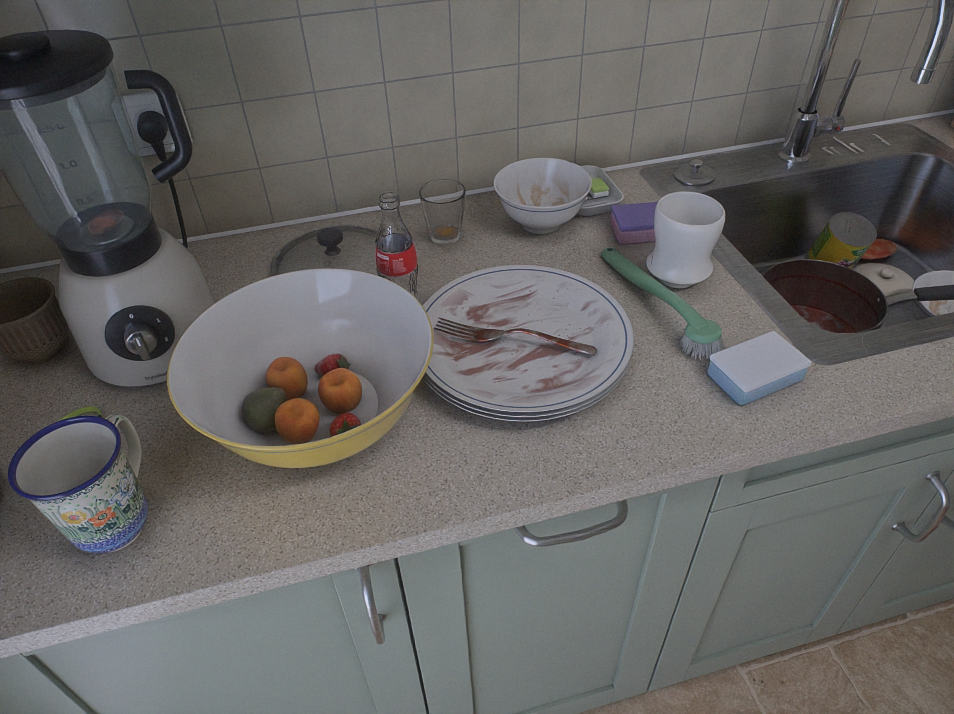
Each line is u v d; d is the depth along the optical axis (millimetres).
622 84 1094
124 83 908
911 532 1061
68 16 843
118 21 860
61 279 775
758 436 759
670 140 1187
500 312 893
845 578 1180
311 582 761
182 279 806
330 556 670
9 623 631
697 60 1101
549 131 1115
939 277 1120
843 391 803
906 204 1248
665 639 1149
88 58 638
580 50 1040
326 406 761
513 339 855
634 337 882
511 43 1006
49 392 845
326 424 766
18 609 641
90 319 770
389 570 786
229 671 857
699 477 750
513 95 1059
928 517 1093
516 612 955
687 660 1236
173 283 795
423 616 877
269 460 656
